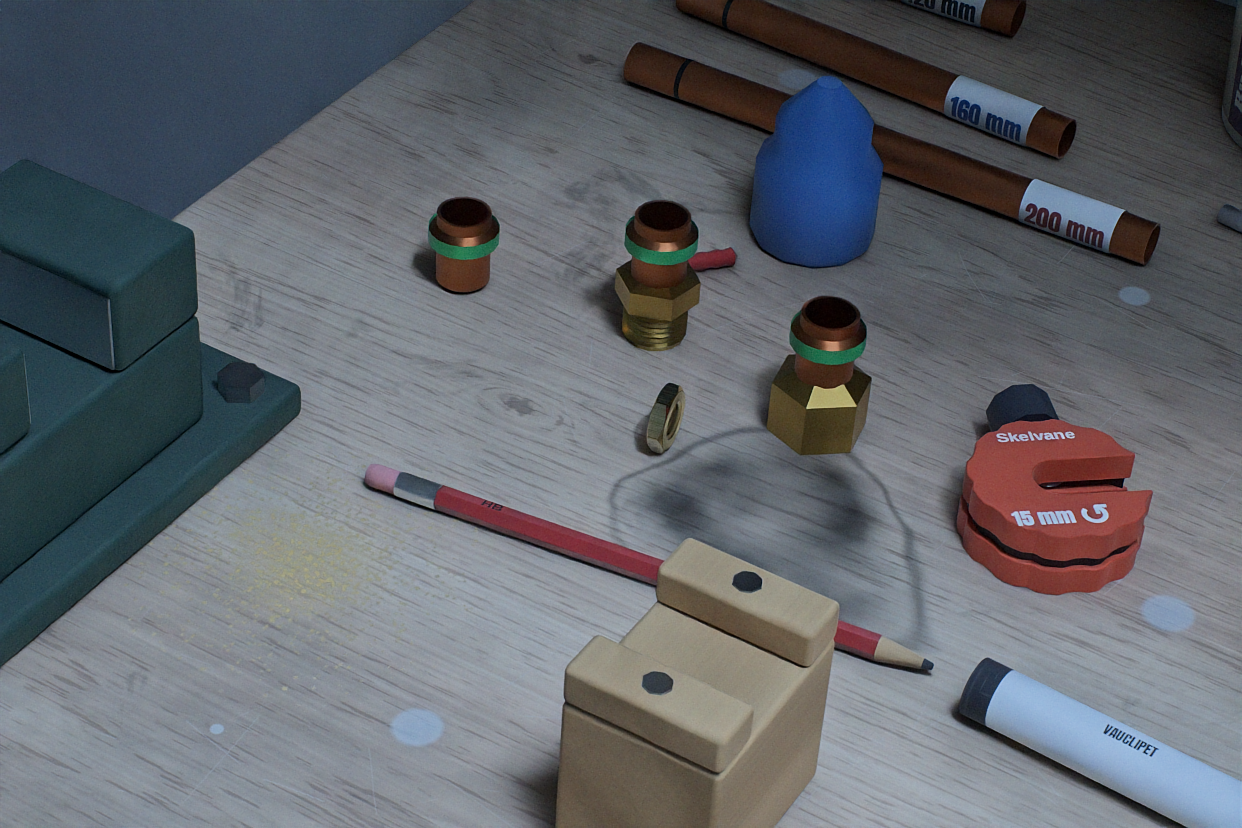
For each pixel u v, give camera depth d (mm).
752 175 938
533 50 995
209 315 857
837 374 807
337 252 888
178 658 734
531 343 855
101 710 718
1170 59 1016
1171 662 756
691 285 845
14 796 692
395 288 874
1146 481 818
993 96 959
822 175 876
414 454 809
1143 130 975
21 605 730
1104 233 904
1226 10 1048
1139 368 863
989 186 919
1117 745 706
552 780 707
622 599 764
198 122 1406
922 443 826
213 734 713
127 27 1398
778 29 995
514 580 767
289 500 789
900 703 737
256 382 802
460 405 828
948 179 925
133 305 741
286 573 763
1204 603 776
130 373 753
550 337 858
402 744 714
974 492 775
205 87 1390
